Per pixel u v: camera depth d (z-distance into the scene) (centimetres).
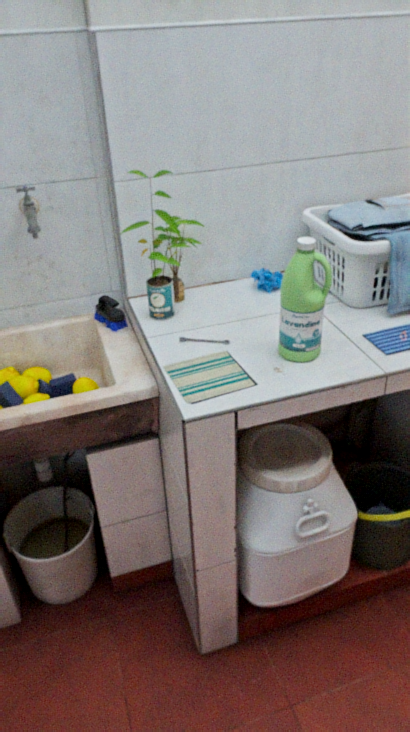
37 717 160.0
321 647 174.3
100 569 201.4
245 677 167.4
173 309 162.0
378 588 186.8
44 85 143.6
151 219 163.5
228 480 136.5
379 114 168.9
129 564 186.9
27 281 168.7
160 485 172.4
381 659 170.5
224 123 155.8
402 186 184.4
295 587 164.3
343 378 134.0
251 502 155.0
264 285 173.1
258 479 151.8
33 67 140.8
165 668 170.5
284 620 178.6
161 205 162.3
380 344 145.0
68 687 166.8
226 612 165.7
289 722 156.6
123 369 151.7
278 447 161.0
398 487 195.1
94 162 157.1
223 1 140.8
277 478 149.1
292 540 153.1
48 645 177.9
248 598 167.4
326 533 156.3
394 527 169.7
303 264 128.0
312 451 159.2
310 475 149.6
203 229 170.3
